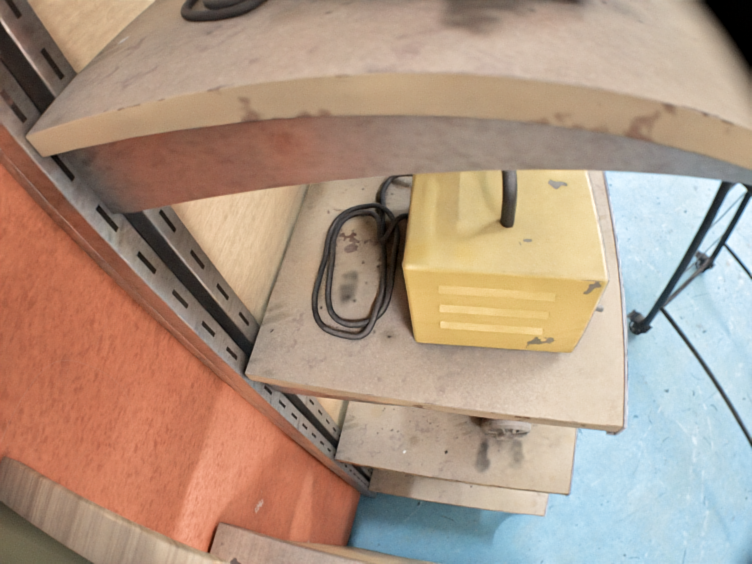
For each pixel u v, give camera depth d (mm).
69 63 206
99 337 332
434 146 161
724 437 995
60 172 221
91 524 204
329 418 750
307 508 859
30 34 173
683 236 1359
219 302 402
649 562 929
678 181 1471
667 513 977
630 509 1033
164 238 322
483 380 386
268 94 144
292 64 140
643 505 1022
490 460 722
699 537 890
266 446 648
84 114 173
